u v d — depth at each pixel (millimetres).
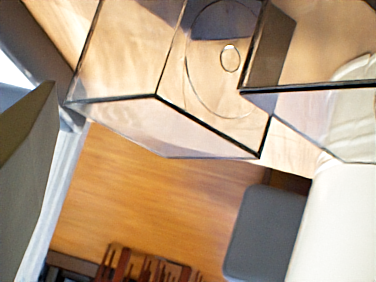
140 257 9217
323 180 449
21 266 2514
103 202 6464
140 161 4710
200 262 8026
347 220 409
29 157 109
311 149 630
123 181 5418
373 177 404
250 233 3700
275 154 673
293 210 3688
